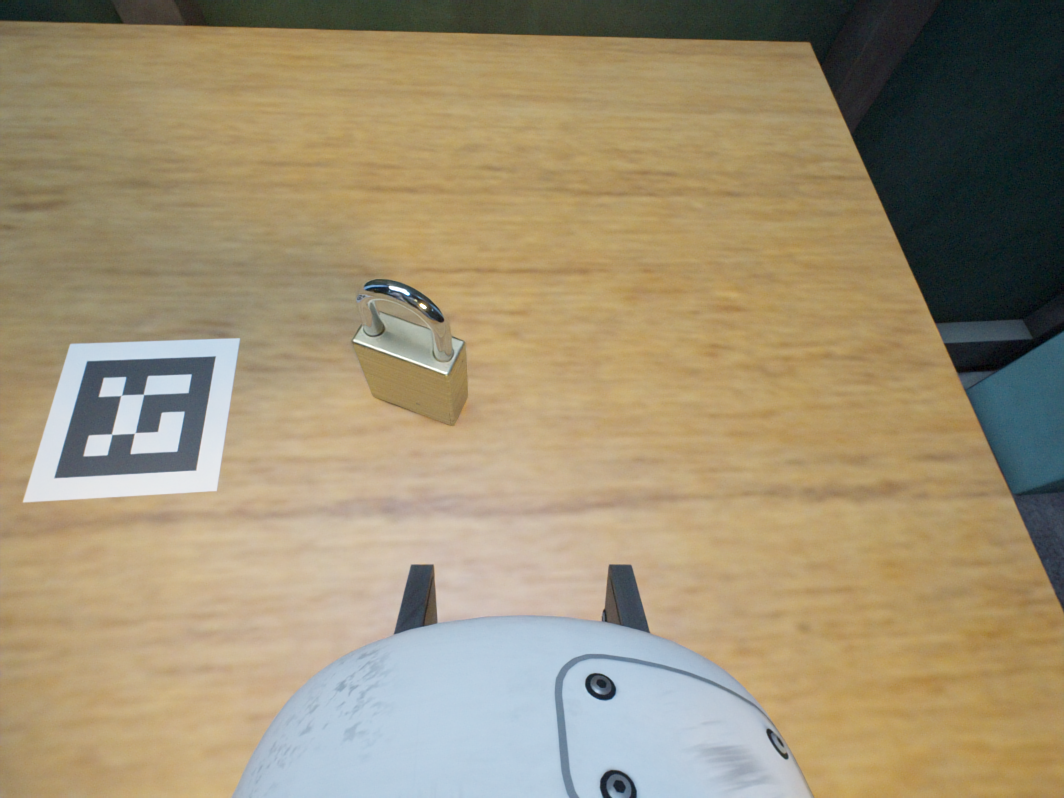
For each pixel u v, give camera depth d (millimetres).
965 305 1128
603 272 329
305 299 307
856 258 347
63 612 234
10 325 288
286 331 298
